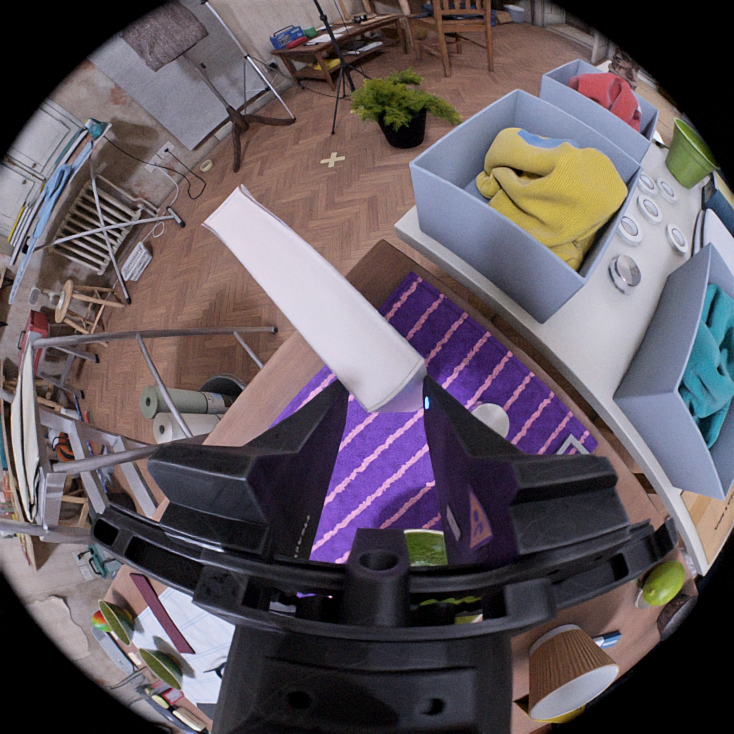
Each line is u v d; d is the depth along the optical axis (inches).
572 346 9.61
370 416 11.12
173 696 9.67
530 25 46.37
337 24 42.46
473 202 7.40
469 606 2.18
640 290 8.85
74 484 60.94
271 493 2.37
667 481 7.21
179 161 56.69
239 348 48.31
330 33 29.11
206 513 2.31
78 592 33.64
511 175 8.64
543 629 7.61
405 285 11.53
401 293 11.53
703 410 5.26
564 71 7.46
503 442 2.93
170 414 25.38
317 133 53.23
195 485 2.08
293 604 2.23
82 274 57.39
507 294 10.47
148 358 23.60
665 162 8.12
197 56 34.43
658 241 8.58
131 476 29.68
